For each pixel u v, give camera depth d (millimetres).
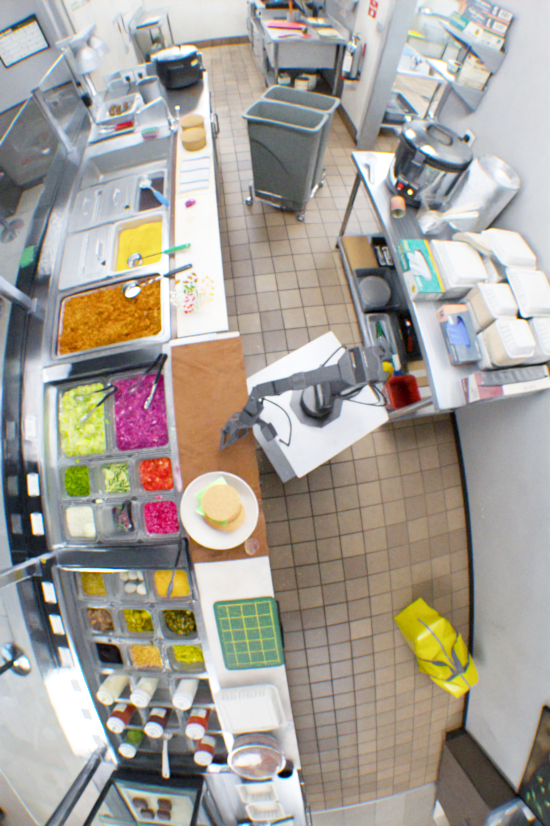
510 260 978
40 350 1101
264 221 2260
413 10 981
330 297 2133
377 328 1917
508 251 967
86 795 1340
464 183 1039
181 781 753
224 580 955
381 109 1948
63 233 1226
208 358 1085
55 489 1067
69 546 980
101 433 1145
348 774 1470
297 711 1620
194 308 1092
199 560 966
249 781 779
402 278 1240
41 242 1205
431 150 963
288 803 751
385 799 1374
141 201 1295
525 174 880
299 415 1168
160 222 1274
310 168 1750
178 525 1082
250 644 909
